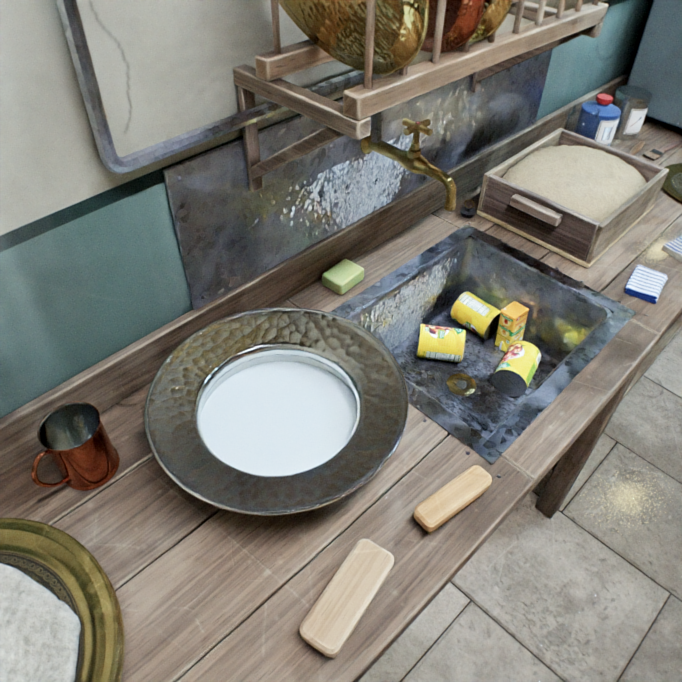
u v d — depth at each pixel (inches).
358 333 37.40
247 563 31.06
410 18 24.62
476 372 51.31
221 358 36.50
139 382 39.08
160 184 33.01
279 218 41.10
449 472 35.22
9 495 33.60
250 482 30.20
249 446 34.06
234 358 36.79
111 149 28.32
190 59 30.20
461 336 50.19
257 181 37.11
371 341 36.87
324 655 27.82
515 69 53.04
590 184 50.71
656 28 63.37
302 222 43.10
